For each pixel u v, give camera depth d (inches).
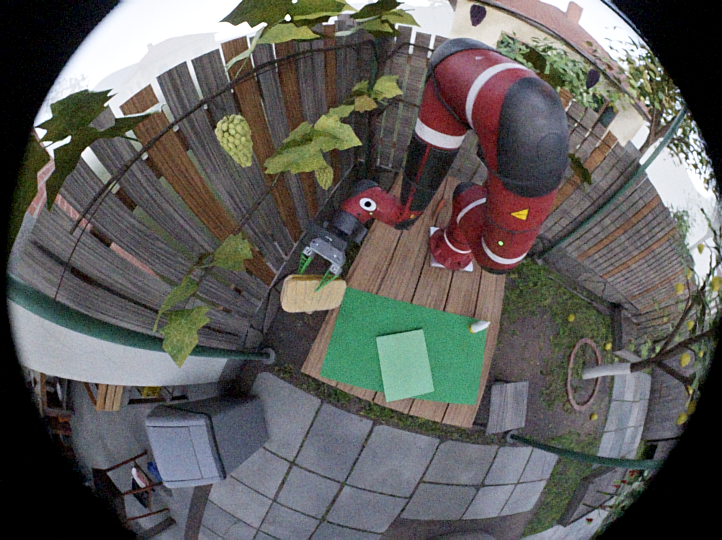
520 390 36.25
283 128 29.19
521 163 5.74
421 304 29.42
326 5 8.41
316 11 9.08
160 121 10.64
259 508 27.39
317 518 28.51
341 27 23.61
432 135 11.13
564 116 3.86
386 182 74.65
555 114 3.80
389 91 30.90
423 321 28.29
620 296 53.72
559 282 64.25
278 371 47.98
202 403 30.71
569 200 43.52
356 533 26.05
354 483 35.81
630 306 52.06
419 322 28.21
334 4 8.28
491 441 41.00
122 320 12.70
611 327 56.42
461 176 58.78
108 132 3.95
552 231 56.33
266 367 49.09
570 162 34.78
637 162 18.29
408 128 52.11
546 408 43.93
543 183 6.00
